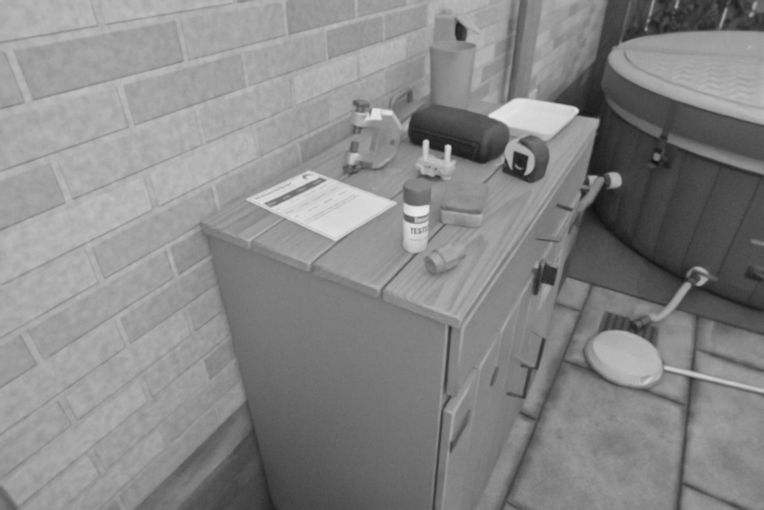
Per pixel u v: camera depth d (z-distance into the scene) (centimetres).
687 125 179.4
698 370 168.3
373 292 63.6
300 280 72.3
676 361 171.8
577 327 187.0
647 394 160.1
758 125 160.2
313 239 72.6
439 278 64.3
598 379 165.6
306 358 82.0
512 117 116.5
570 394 160.4
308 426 93.5
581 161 108.7
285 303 77.3
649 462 139.8
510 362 102.1
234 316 87.9
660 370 168.4
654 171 200.9
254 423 106.1
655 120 191.7
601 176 224.4
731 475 136.0
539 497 131.6
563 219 114.0
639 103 198.8
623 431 148.5
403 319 64.6
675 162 191.1
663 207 200.8
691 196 188.7
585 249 229.4
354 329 71.2
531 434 149.3
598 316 192.1
